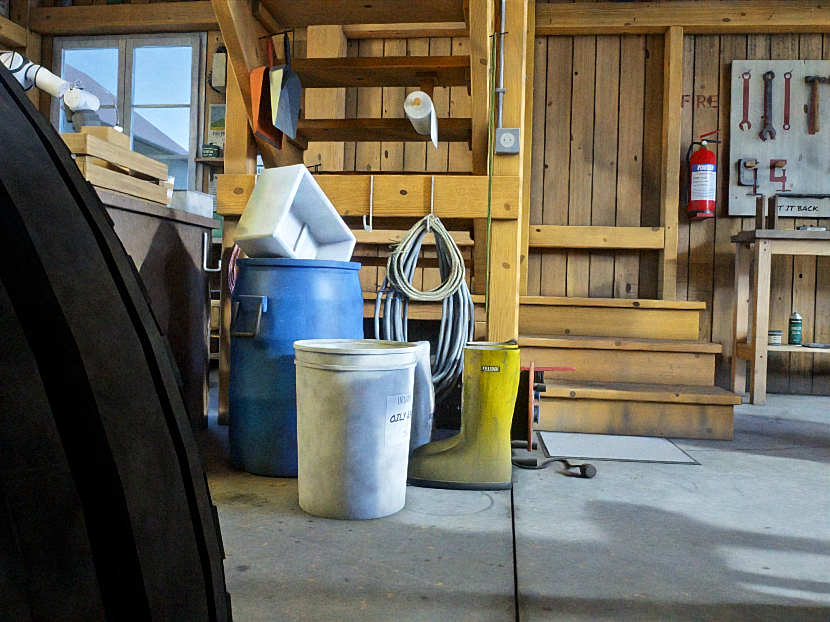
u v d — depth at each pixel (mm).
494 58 2159
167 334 2177
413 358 1632
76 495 175
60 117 4404
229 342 2540
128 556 188
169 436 221
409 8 2354
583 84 3992
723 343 3905
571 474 1998
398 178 2399
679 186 3928
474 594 1183
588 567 1313
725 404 2512
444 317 2380
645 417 2570
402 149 4134
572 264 4010
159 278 2115
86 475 189
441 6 2329
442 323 2381
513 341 2162
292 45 4219
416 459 1857
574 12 3862
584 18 3855
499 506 1679
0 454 161
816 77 3754
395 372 1566
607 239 3850
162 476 208
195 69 4274
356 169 4174
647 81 3945
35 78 2289
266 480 1845
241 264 1927
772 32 3834
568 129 4007
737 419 2986
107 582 188
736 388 3698
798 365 3851
